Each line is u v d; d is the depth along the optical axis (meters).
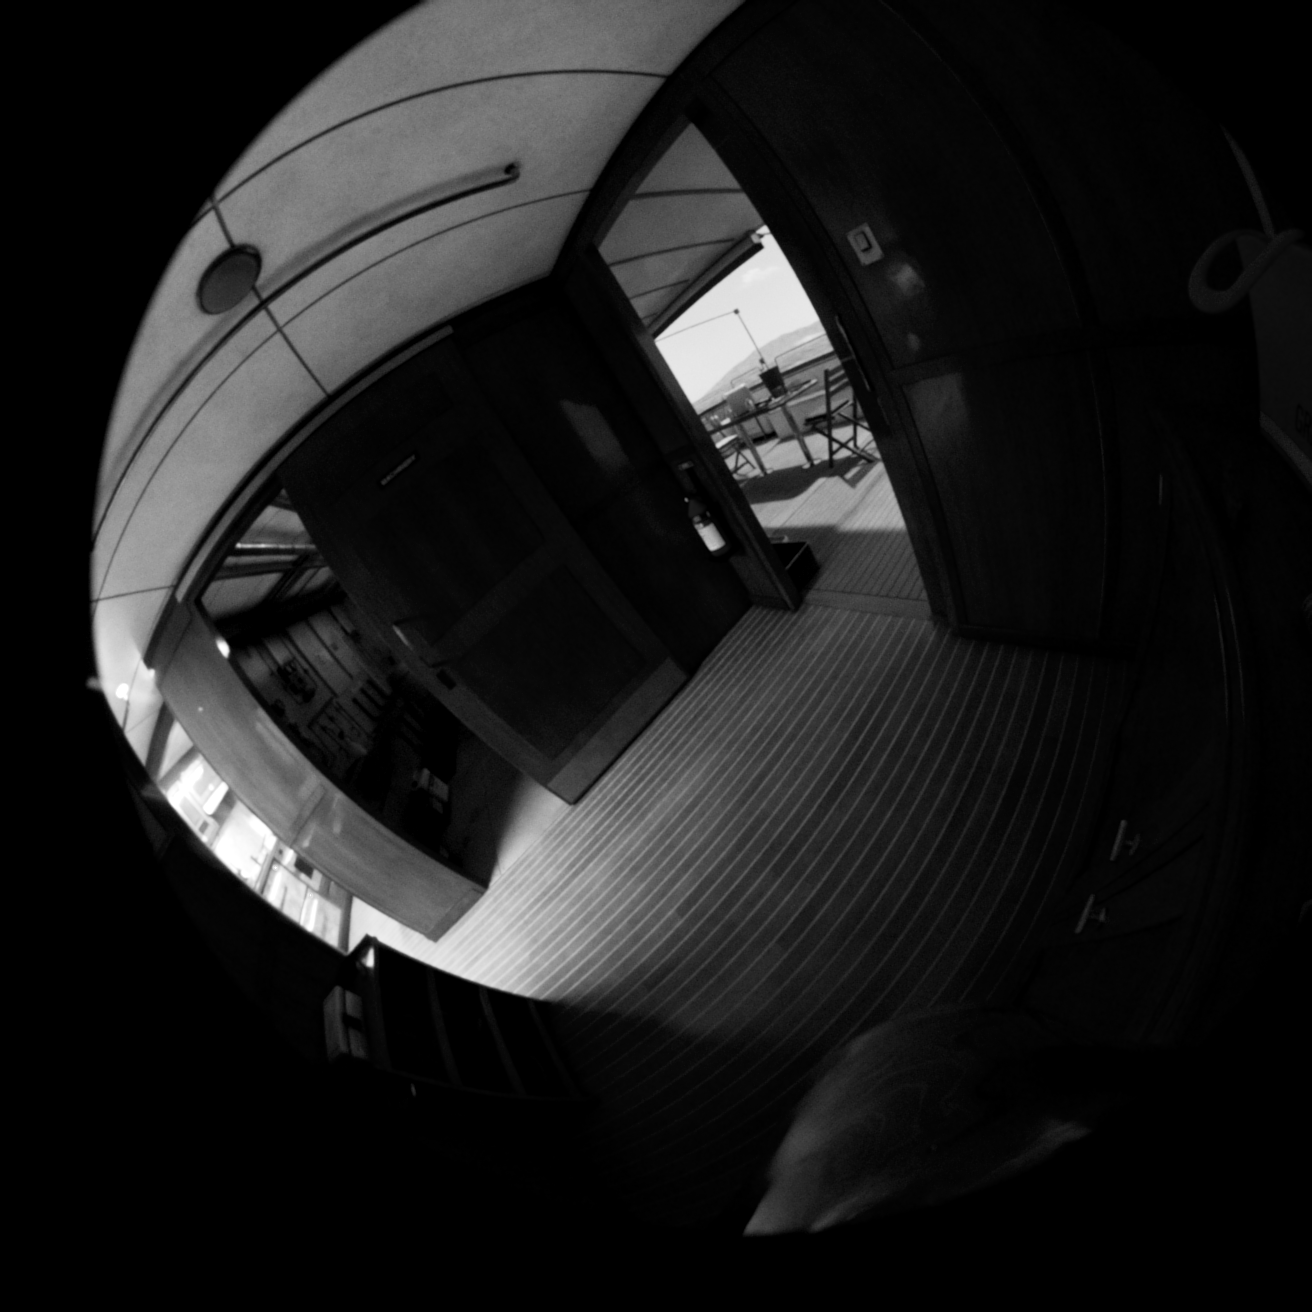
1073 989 0.122
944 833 0.781
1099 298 0.393
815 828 0.985
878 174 0.485
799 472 3.738
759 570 1.922
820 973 0.609
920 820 0.847
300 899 0.755
